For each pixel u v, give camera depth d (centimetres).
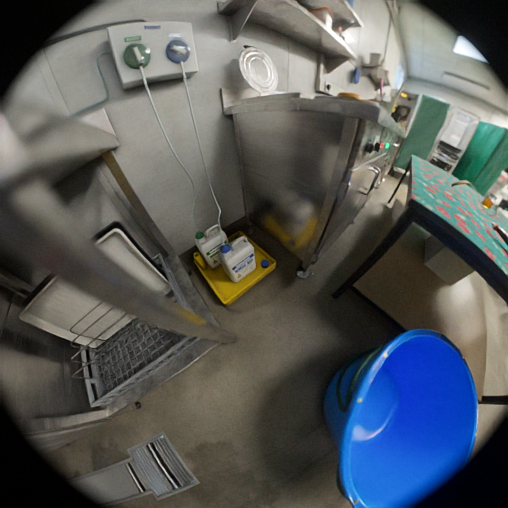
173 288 54.8
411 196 25.9
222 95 47.1
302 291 85.3
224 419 43.6
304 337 68.2
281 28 27.8
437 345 26.7
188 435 36.7
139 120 35.3
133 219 58.3
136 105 30.6
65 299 28.1
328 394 43.4
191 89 38.8
